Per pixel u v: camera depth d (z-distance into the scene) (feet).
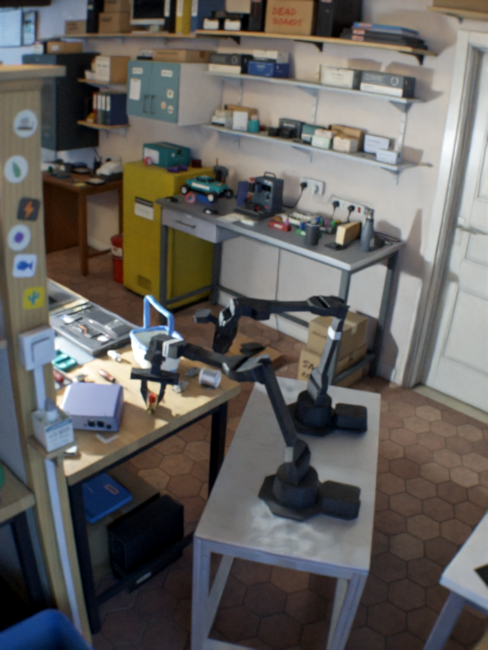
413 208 10.679
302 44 11.138
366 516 5.509
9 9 17.691
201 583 5.443
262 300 6.081
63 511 5.193
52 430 4.420
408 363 11.657
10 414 4.686
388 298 11.378
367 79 9.712
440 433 10.527
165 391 5.925
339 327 6.387
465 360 11.226
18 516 4.893
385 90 9.571
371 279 11.751
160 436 5.911
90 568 5.886
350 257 9.916
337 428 6.728
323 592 7.235
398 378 11.980
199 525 5.284
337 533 5.293
